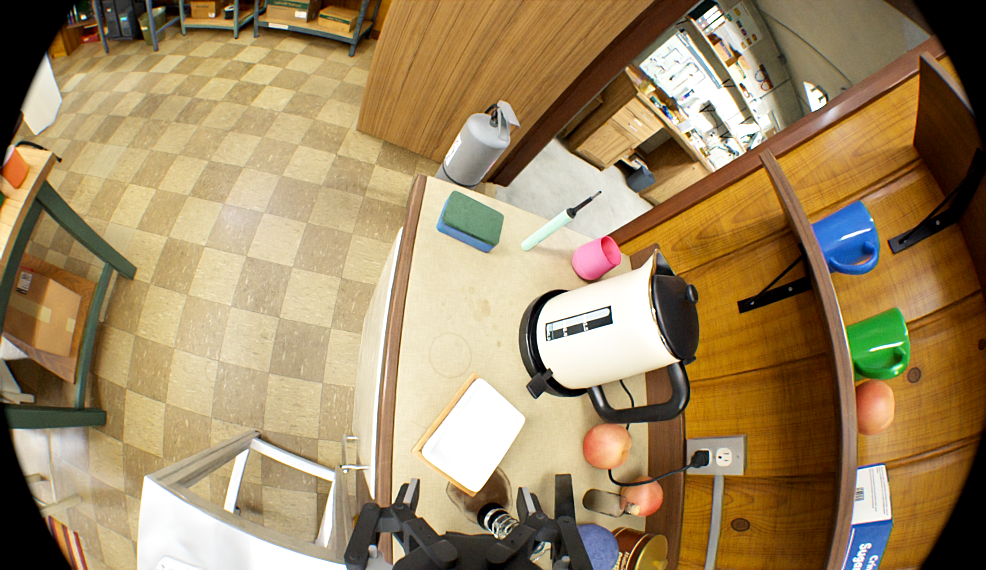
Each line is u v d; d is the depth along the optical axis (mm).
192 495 226
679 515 387
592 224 2240
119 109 536
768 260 385
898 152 130
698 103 1999
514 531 138
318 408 941
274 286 988
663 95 2155
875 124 161
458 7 801
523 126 1342
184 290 754
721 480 353
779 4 722
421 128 1400
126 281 578
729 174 458
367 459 407
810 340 293
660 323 268
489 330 414
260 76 1153
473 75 1100
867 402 147
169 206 761
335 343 1061
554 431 412
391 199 1402
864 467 116
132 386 506
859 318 217
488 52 989
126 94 557
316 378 976
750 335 398
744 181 437
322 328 1051
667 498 425
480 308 418
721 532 312
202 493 551
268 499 699
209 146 920
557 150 2378
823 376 258
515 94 1175
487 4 786
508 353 417
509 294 453
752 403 362
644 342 285
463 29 893
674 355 273
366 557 101
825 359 262
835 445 196
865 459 146
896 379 137
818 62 806
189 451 586
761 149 389
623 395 516
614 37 837
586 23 808
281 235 1057
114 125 525
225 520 231
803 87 1326
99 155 471
